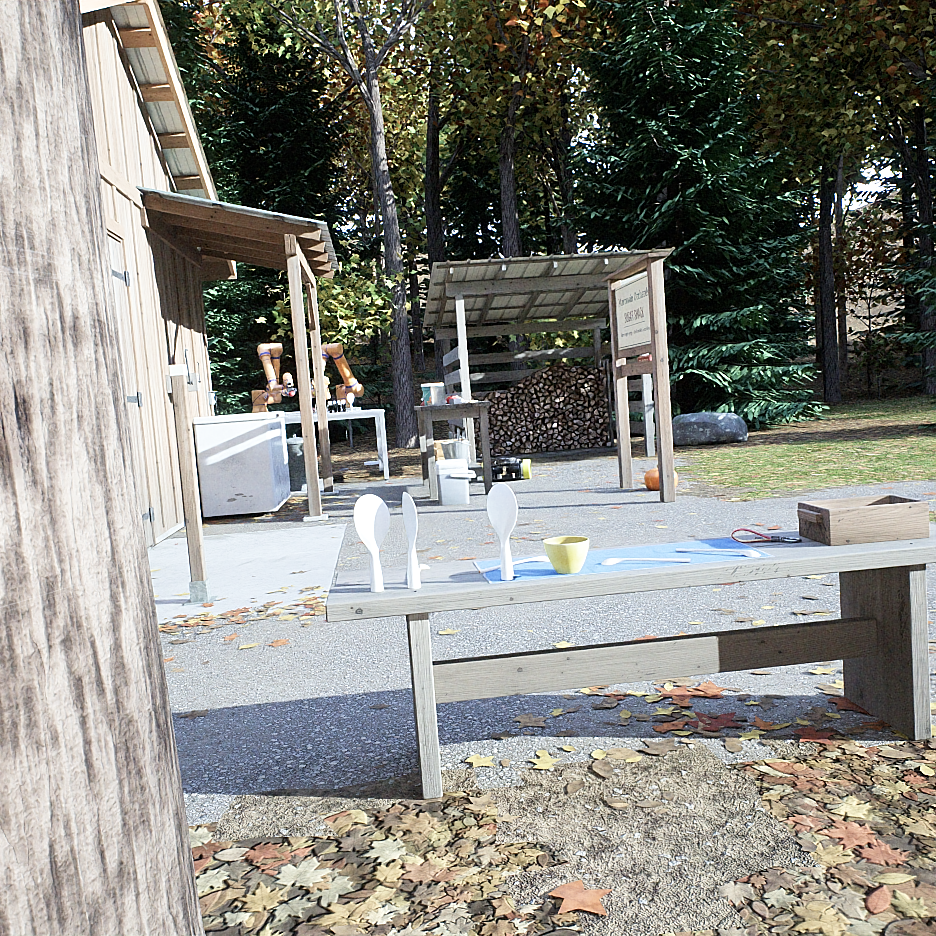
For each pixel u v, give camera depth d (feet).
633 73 46.750
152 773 2.222
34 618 1.897
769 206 47.100
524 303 37.453
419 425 28.002
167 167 23.866
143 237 20.641
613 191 46.650
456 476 22.636
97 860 2.020
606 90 48.964
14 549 1.860
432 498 24.387
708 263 48.767
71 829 1.953
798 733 6.712
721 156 47.371
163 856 2.235
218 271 28.216
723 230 50.219
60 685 1.952
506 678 6.523
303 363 21.378
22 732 1.848
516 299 36.490
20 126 1.940
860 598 7.014
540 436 38.252
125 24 19.901
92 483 2.091
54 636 1.945
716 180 43.877
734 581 6.133
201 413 25.724
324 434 27.425
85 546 2.053
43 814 1.884
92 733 2.032
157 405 20.657
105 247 2.250
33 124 1.979
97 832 2.026
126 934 2.087
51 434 1.976
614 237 50.104
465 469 22.683
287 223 20.908
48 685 1.920
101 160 17.497
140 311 19.816
